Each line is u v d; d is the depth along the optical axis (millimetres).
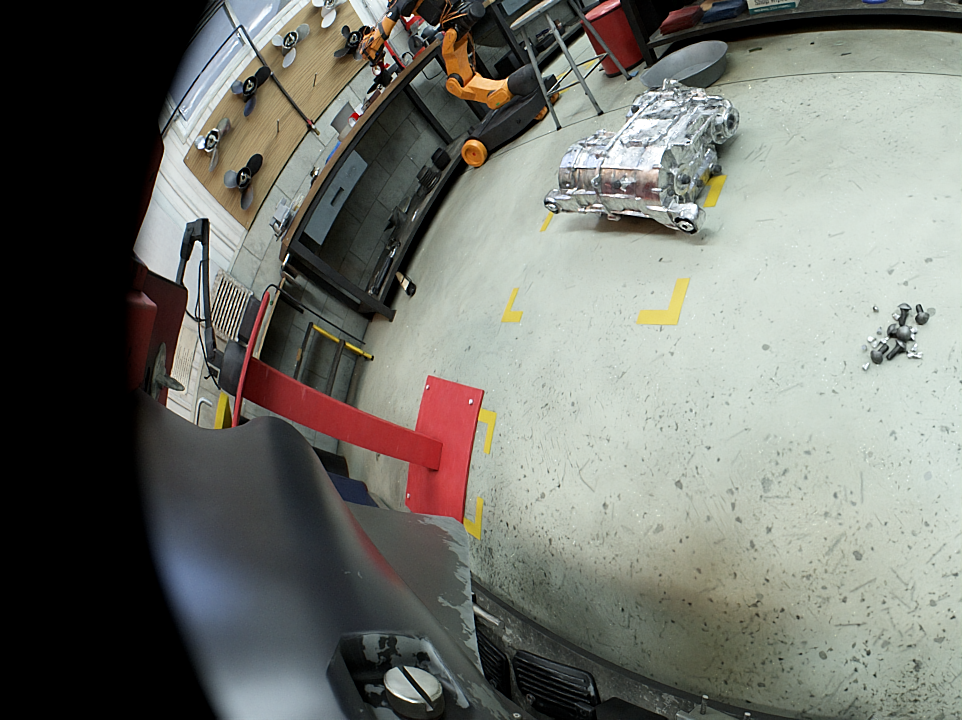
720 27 1344
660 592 649
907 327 813
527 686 423
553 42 1845
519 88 1214
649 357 850
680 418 794
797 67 1308
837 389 810
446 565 137
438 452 720
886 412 790
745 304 891
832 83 1239
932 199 992
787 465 755
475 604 483
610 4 1127
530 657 458
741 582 666
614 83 1459
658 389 820
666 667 581
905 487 734
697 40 1551
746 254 945
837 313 874
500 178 1263
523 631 494
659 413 799
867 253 931
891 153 1066
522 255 1021
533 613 593
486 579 609
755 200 1014
